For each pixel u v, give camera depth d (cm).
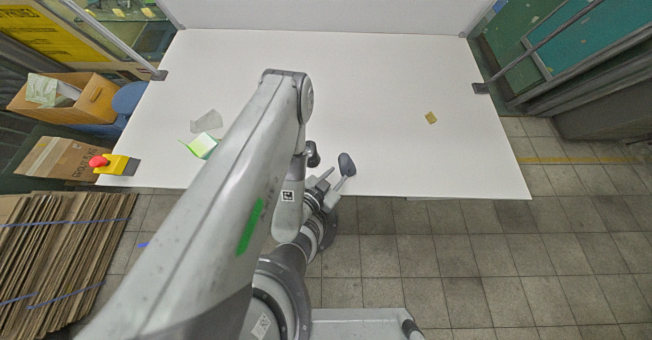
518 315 90.9
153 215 108.7
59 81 85.6
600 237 105.7
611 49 90.1
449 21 67.2
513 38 139.0
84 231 86.3
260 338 13.1
